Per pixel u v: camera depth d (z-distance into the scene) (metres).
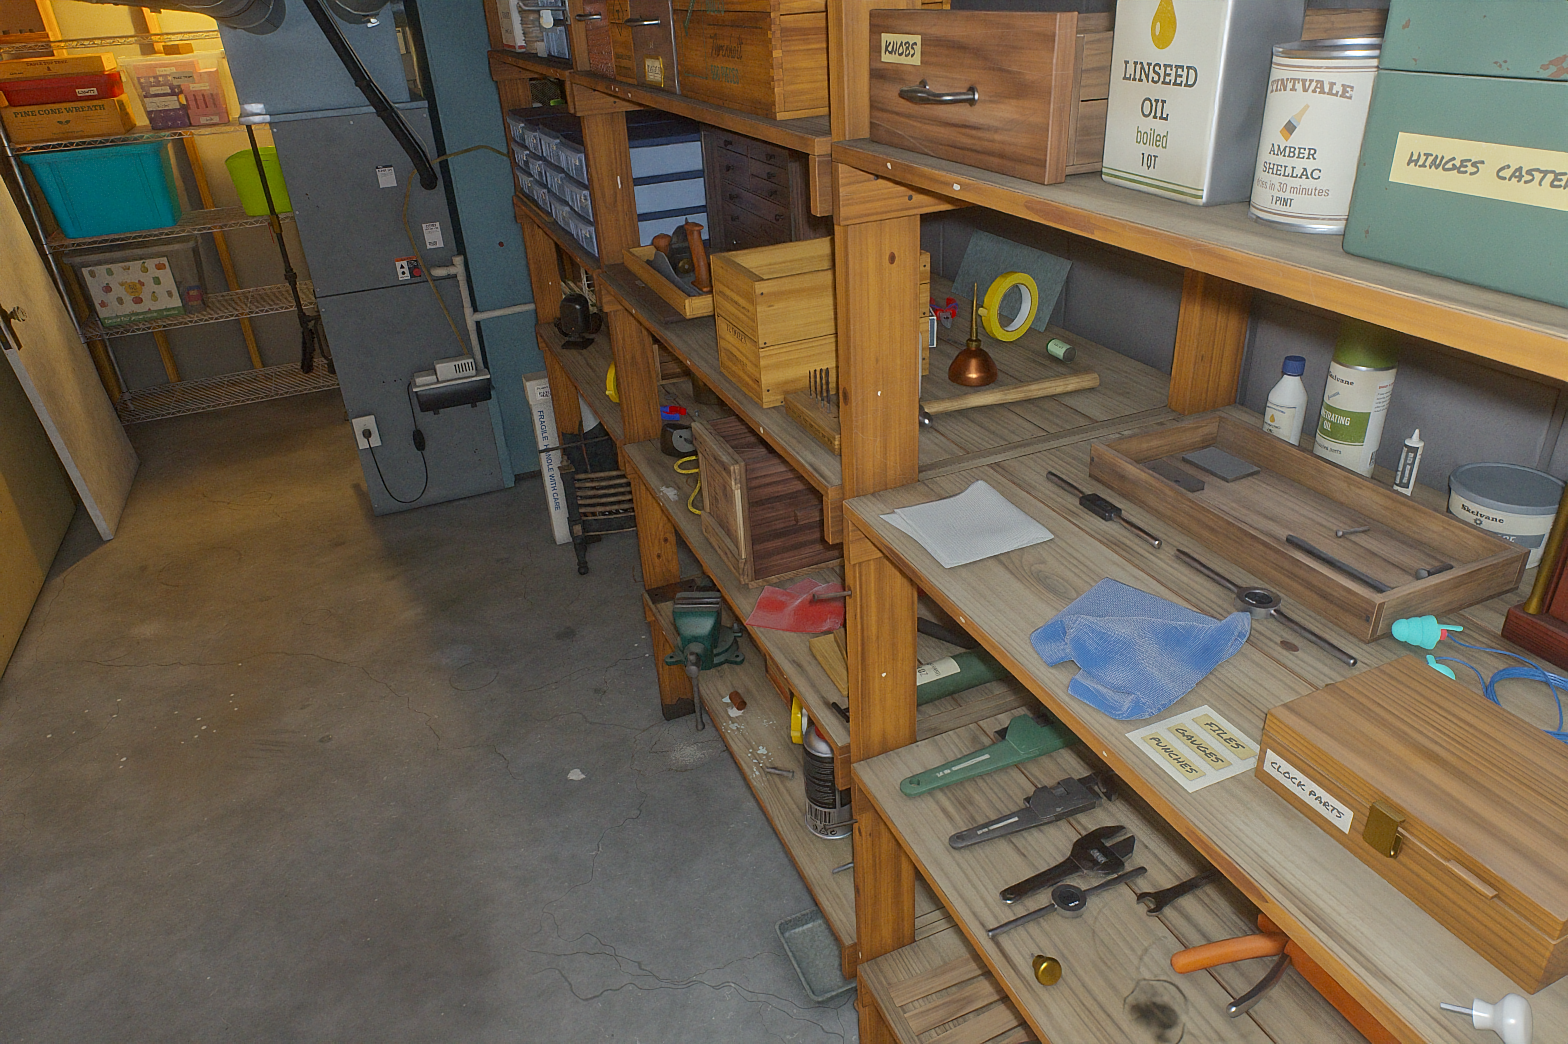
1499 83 0.474
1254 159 0.684
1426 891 0.670
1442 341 0.491
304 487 4.386
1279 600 0.981
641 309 2.009
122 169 4.510
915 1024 1.533
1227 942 1.111
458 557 3.769
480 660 3.182
